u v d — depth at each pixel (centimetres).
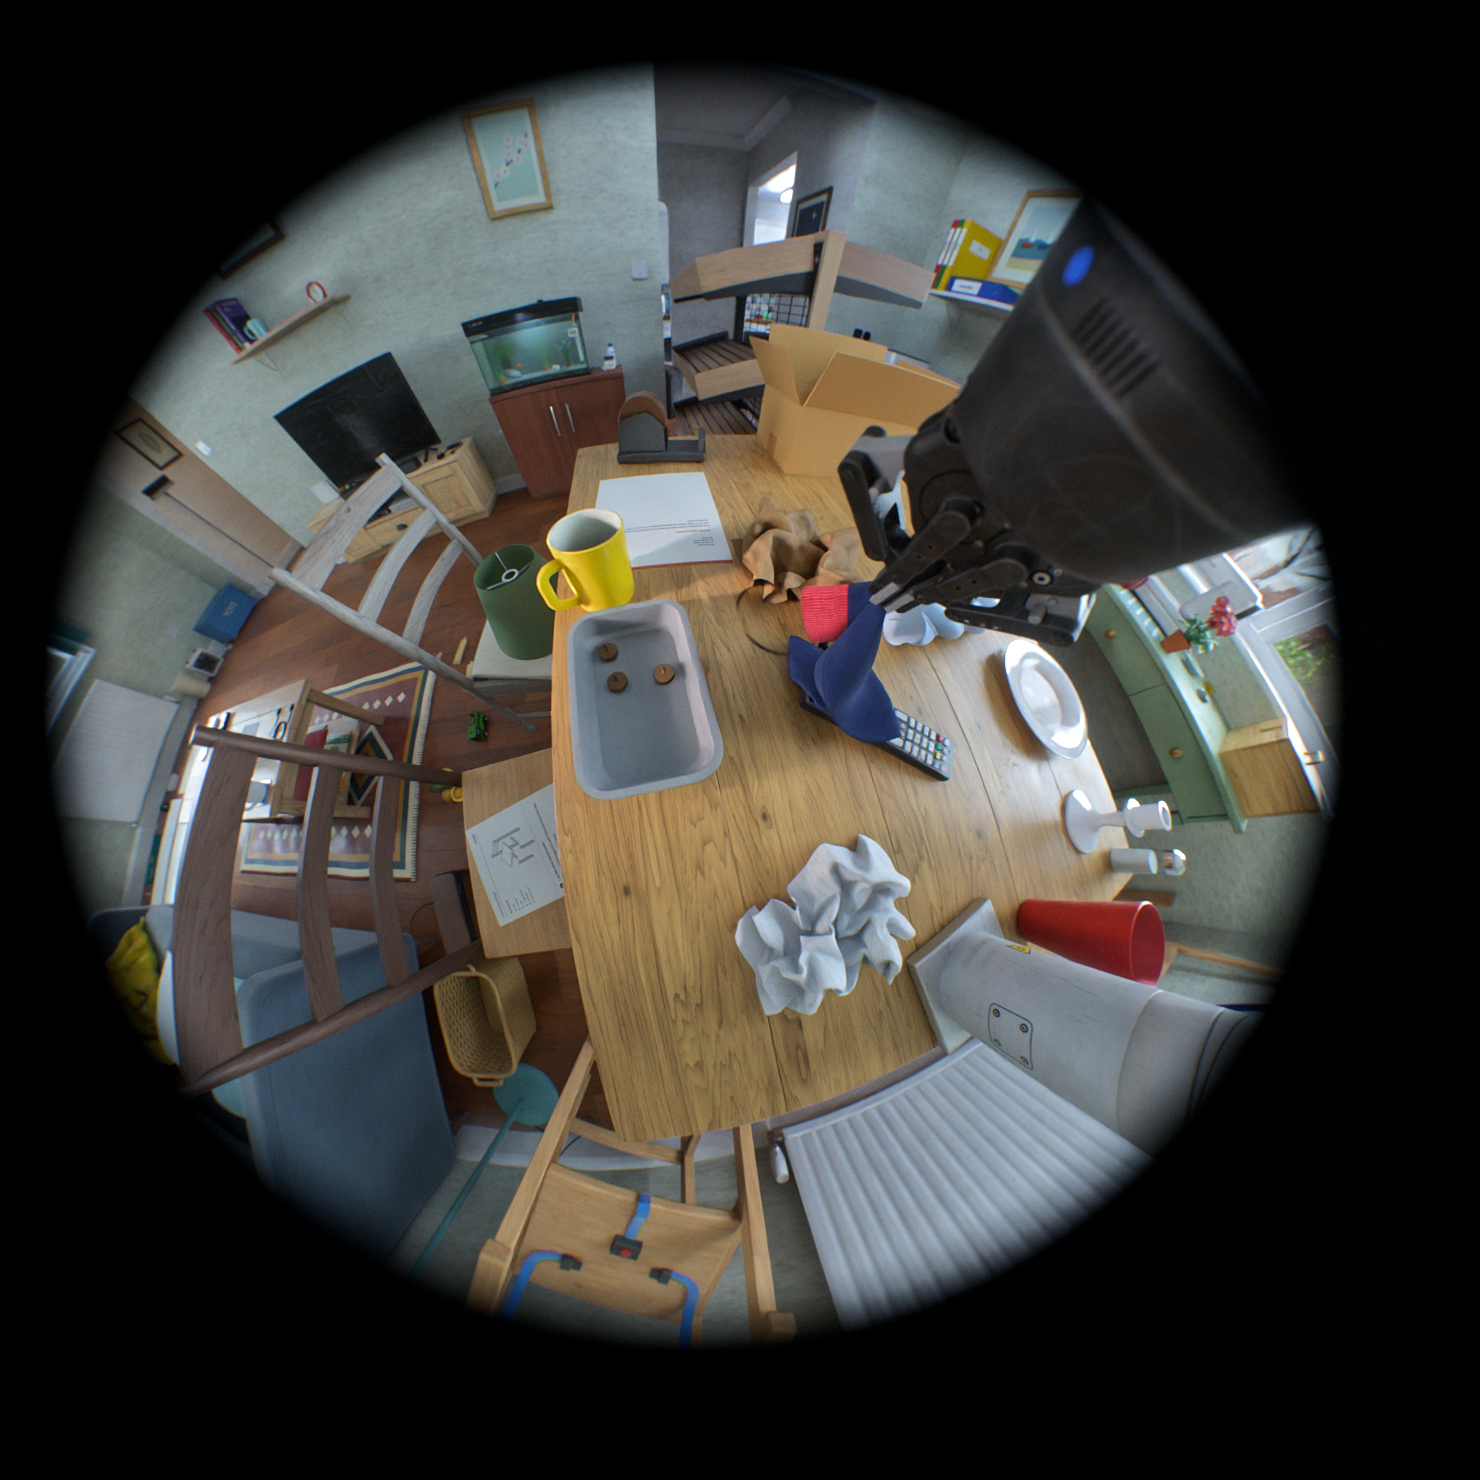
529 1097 50.1
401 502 126.7
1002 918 18.9
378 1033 35.8
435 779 44.3
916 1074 45.8
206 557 90.9
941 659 30.8
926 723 27.3
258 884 65.0
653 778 24.6
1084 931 11.9
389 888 29.8
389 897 29.1
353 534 33.4
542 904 42.6
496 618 54.0
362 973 40.2
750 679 28.9
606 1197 15.9
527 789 50.6
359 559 146.9
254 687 108.2
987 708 28.2
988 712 28.0
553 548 23.2
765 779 25.1
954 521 6.6
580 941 19.4
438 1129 32.5
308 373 57.7
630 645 29.9
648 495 42.3
